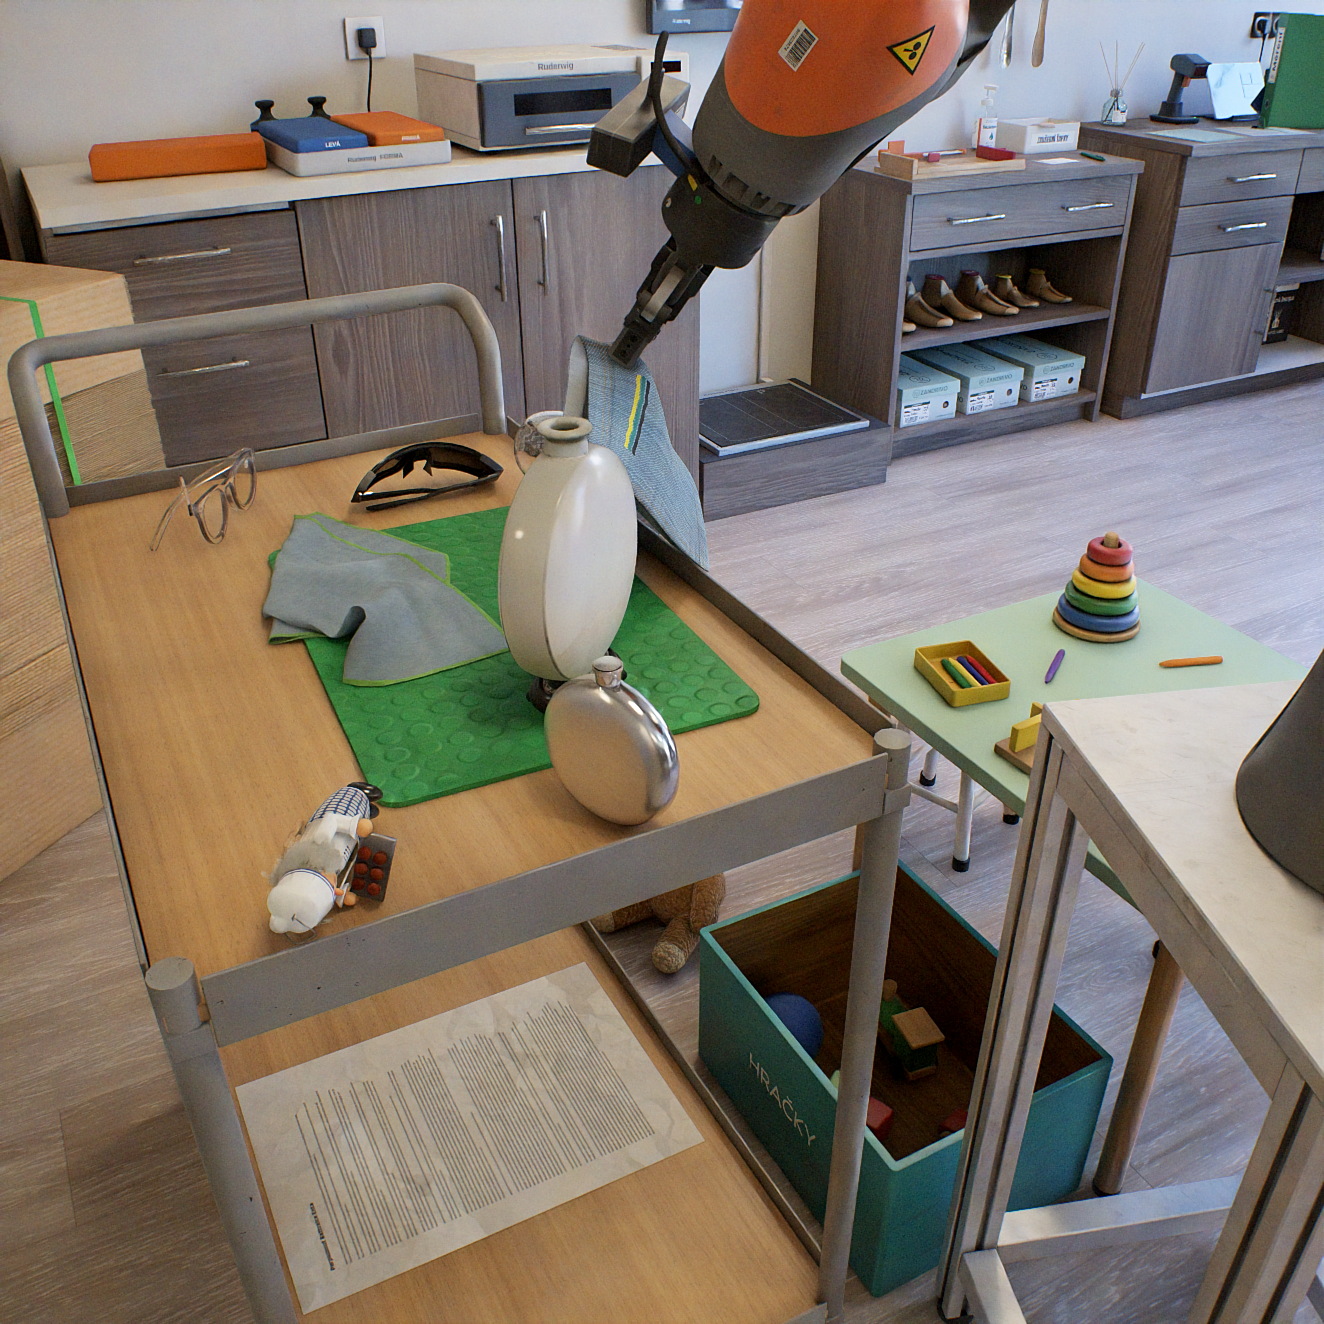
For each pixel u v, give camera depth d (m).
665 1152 1.266
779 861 1.975
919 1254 1.330
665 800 0.726
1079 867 0.980
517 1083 1.344
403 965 0.684
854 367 3.419
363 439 1.312
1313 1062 0.638
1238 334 3.707
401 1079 1.349
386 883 0.695
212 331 1.241
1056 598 1.749
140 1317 1.315
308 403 2.442
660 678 0.905
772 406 3.315
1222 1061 1.610
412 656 0.928
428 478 1.252
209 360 2.316
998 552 2.942
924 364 3.552
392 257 2.388
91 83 2.461
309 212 2.279
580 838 0.754
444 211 2.394
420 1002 1.449
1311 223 4.023
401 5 2.666
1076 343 3.693
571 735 0.743
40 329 1.787
